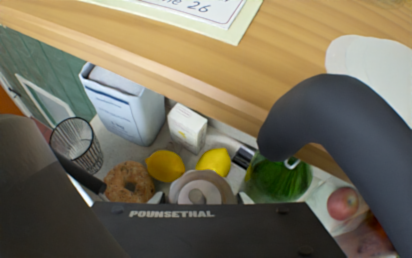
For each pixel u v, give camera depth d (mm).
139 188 496
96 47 125
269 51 123
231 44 124
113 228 123
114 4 133
